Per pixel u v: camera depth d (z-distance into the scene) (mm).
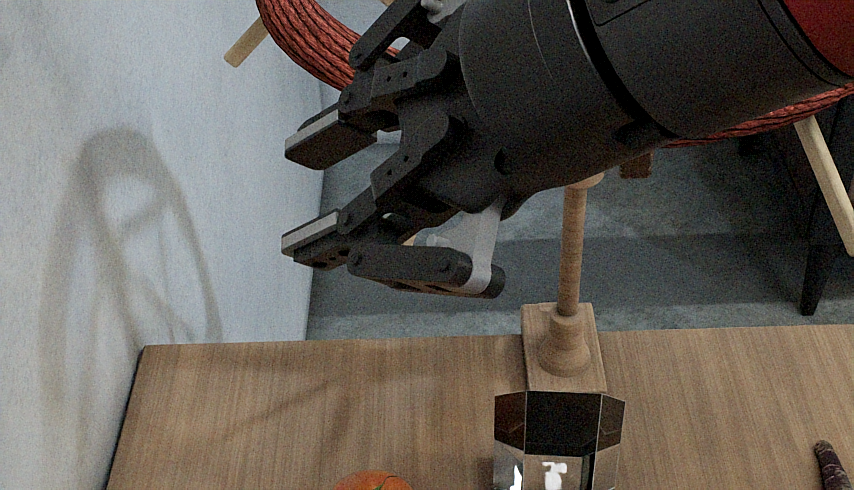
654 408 938
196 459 914
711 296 2283
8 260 719
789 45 283
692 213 2497
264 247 1754
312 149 449
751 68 292
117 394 949
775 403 937
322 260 427
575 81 319
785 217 2473
